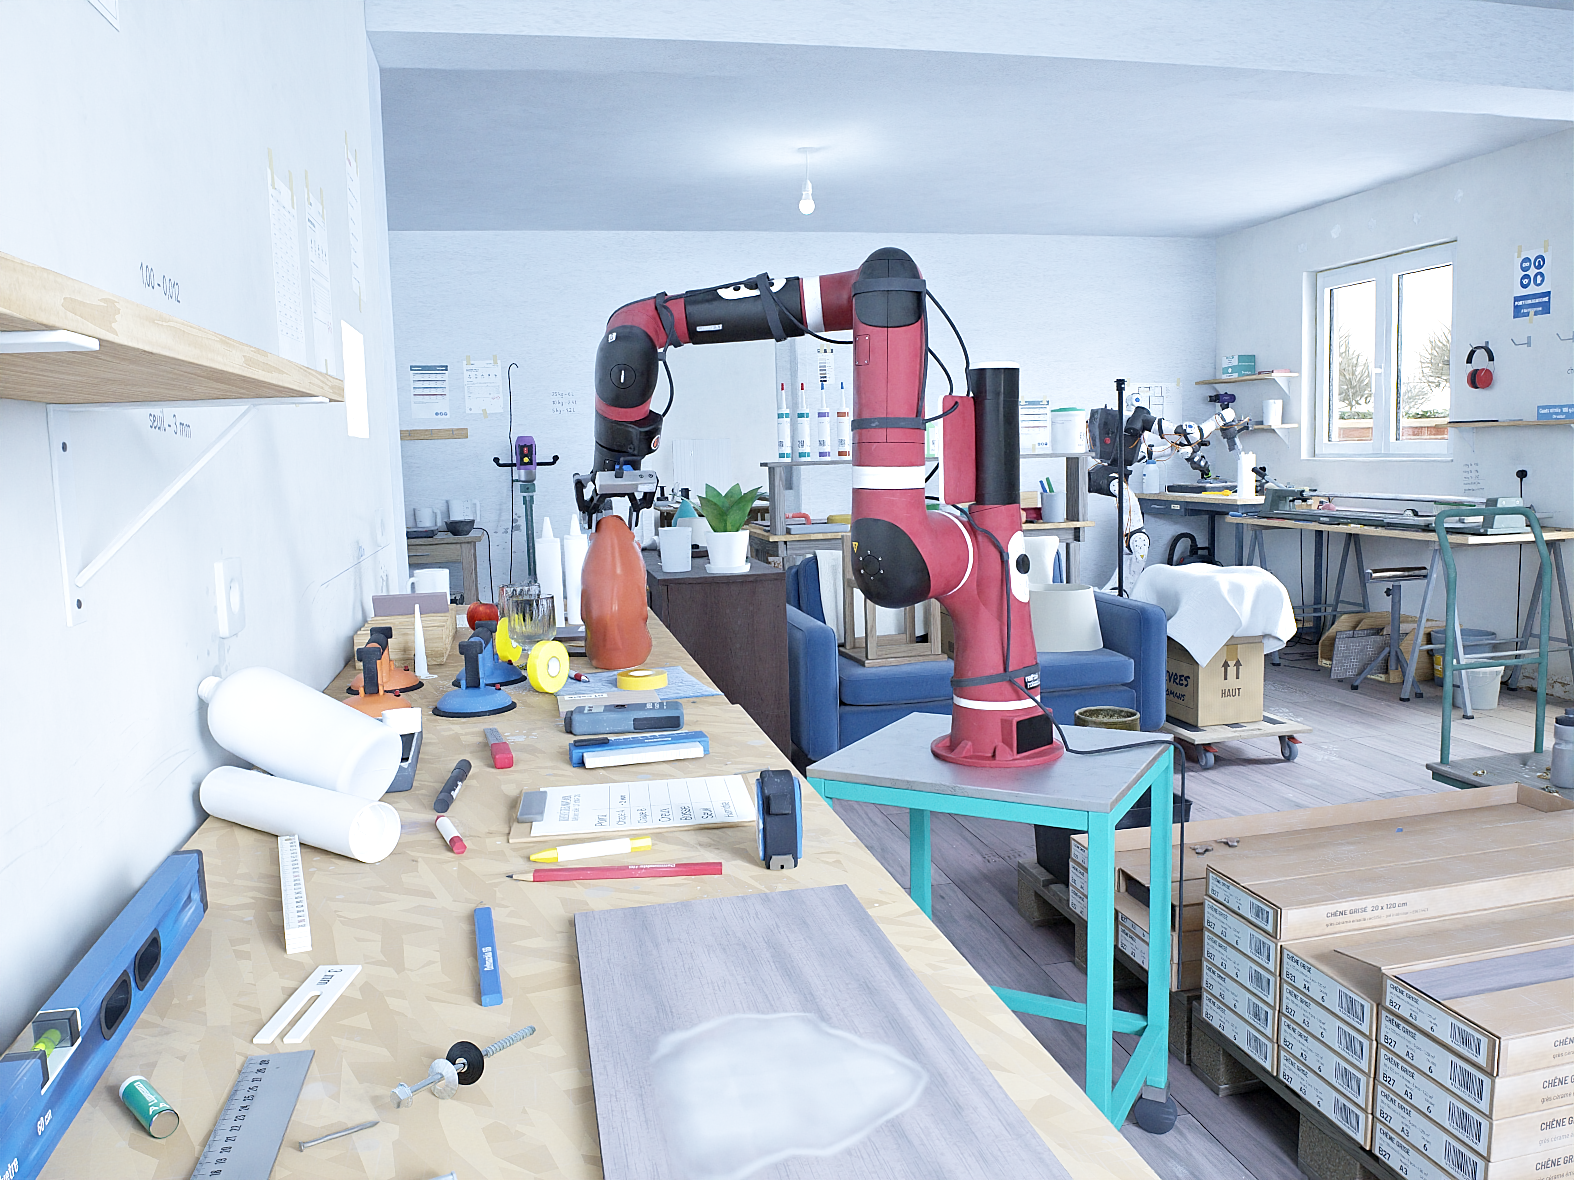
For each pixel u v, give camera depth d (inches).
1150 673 167.20
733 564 153.37
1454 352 226.55
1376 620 235.02
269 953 31.24
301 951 31.30
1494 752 170.27
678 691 68.60
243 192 57.65
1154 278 296.75
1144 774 69.31
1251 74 132.95
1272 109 182.10
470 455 266.47
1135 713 128.29
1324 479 263.52
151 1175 21.22
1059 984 102.14
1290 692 216.31
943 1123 21.81
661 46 119.26
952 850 137.63
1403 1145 63.72
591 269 267.66
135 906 29.49
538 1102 23.61
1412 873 78.88
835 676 157.91
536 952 30.97
